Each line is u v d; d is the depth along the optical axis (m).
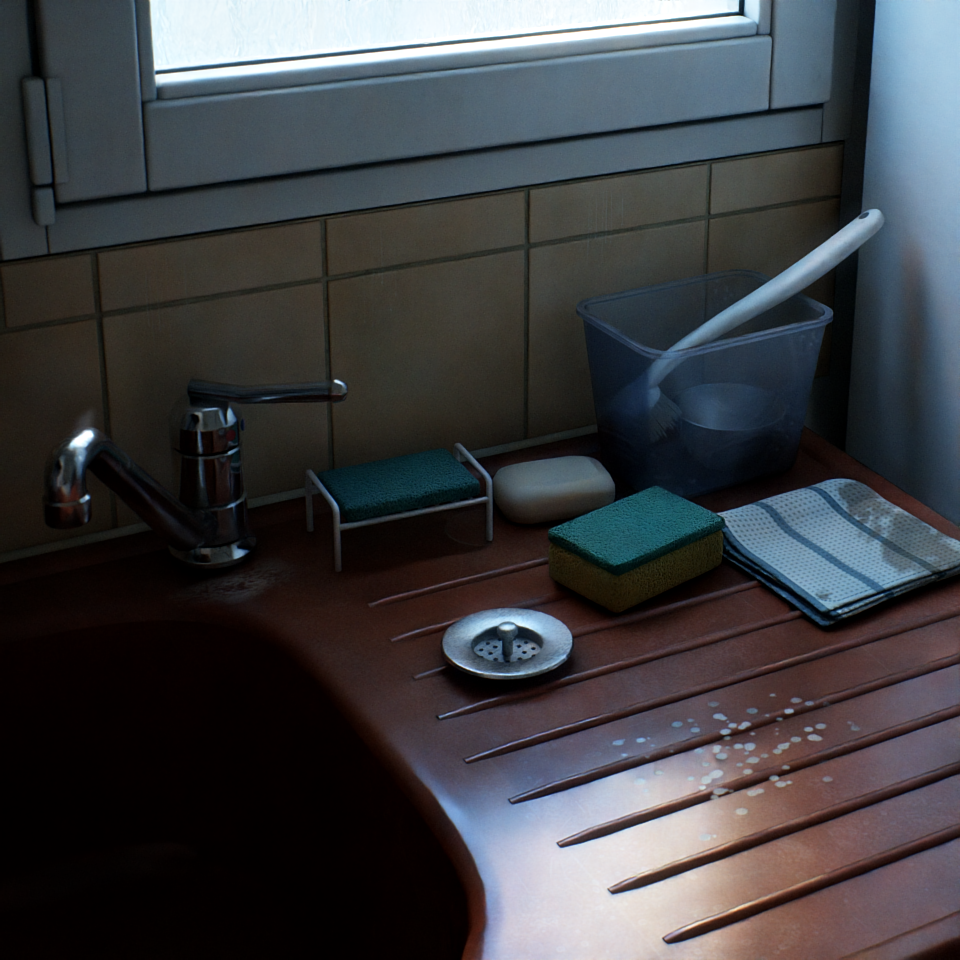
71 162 1.177
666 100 1.389
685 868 0.986
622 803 1.037
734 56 1.407
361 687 1.132
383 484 1.278
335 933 1.151
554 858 0.991
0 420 1.218
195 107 1.207
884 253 1.464
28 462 1.237
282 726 1.190
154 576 1.242
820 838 1.015
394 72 1.275
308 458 1.343
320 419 1.338
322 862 1.163
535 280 1.395
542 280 1.398
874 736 1.100
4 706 1.188
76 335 1.227
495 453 1.416
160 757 1.235
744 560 1.272
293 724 1.180
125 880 1.232
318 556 1.275
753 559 1.270
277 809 1.208
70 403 1.239
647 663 1.168
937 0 1.363
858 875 0.988
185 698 1.224
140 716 1.225
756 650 1.186
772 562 1.266
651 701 1.124
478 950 0.926
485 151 1.339
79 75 1.163
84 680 1.208
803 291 1.529
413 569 1.263
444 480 1.287
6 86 1.152
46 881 1.220
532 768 1.063
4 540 1.245
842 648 1.190
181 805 1.243
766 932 0.944
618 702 1.127
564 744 1.086
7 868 1.212
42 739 1.206
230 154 1.229
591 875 0.980
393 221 1.319
